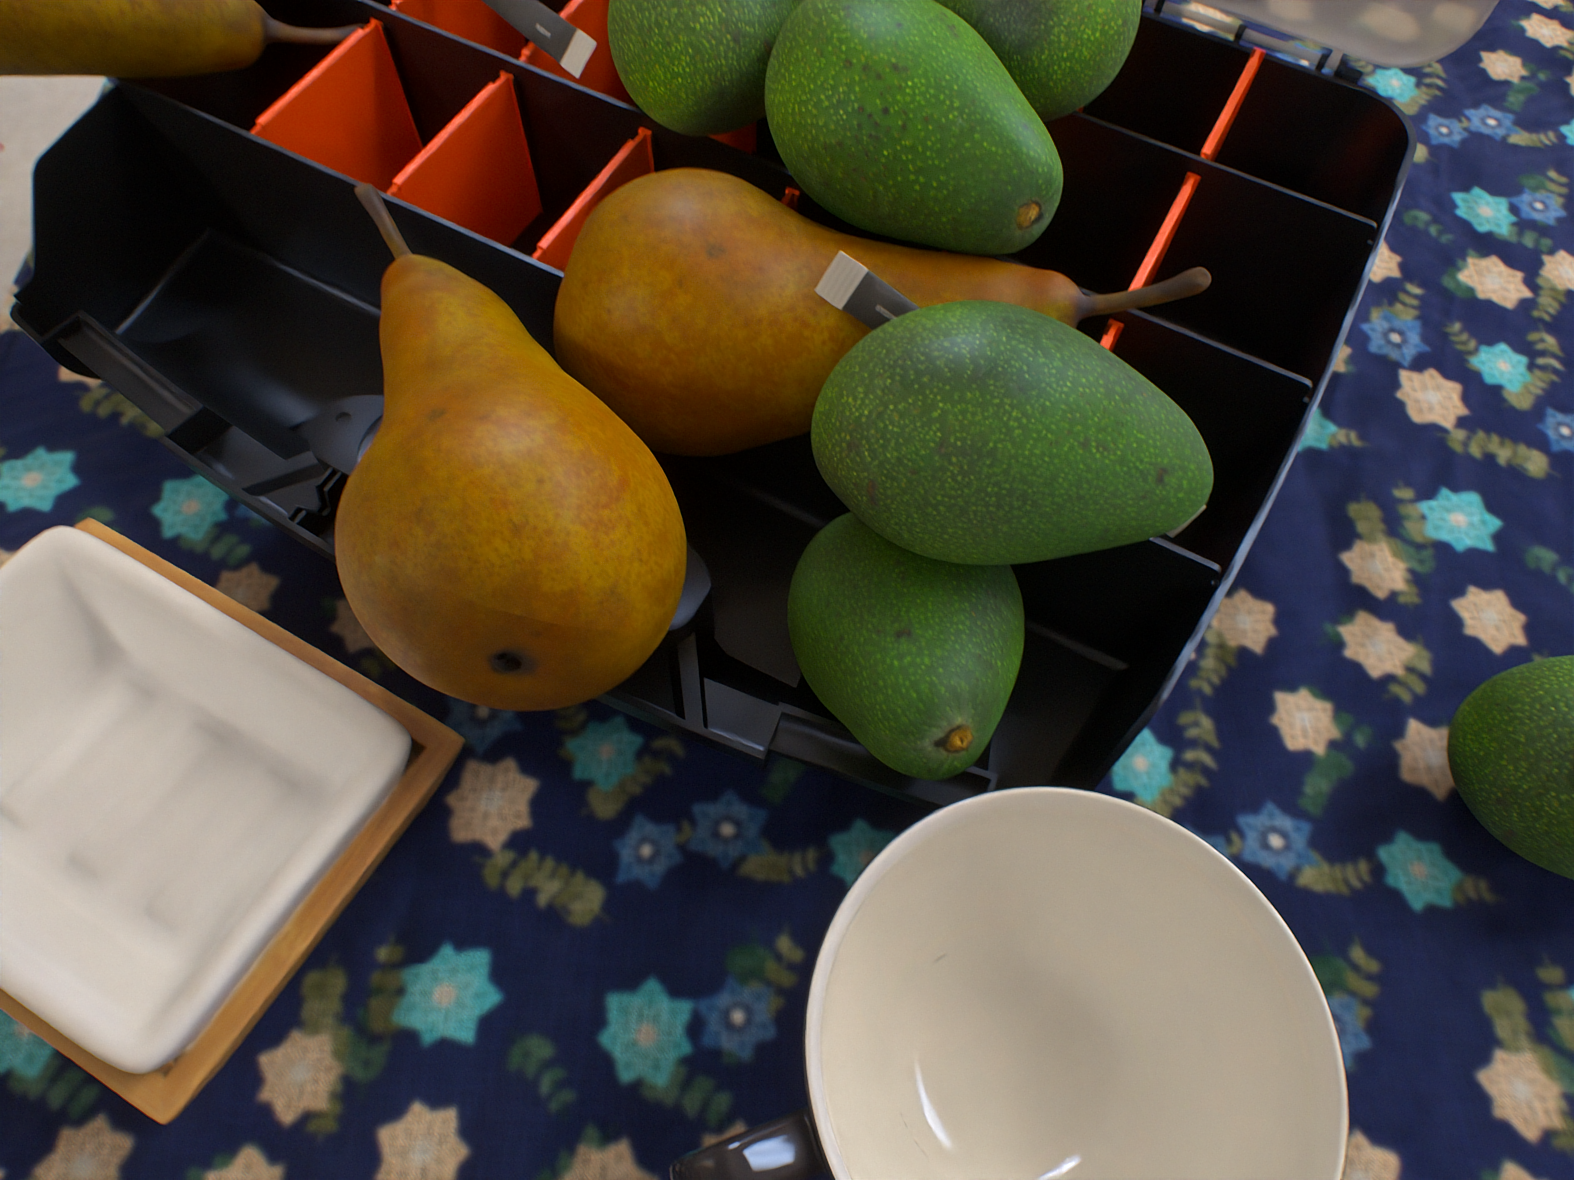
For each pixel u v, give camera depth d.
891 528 0.231
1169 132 0.383
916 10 0.259
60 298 0.334
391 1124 0.254
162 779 0.265
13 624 0.264
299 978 0.269
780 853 0.287
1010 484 0.217
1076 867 0.250
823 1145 0.195
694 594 0.285
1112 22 0.274
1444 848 0.293
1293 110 0.356
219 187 0.349
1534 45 0.457
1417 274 0.393
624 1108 0.257
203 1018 0.222
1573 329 0.383
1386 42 0.454
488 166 0.346
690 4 0.279
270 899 0.229
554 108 0.338
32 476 0.333
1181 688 0.313
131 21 0.305
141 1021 0.223
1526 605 0.330
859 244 0.274
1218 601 0.260
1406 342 0.377
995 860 0.252
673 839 0.288
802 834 0.289
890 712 0.227
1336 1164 0.196
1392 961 0.279
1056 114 0.297
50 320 0.333
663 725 0.273
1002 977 0.267
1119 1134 0.248
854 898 0.216
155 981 0.238
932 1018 0.262
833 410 0.229
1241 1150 0.223
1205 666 0.316
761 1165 0.194
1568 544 0.340
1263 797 0.298
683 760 0.298
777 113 0.274
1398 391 0.367
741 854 0.286
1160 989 0.251
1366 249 0.313
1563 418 0.364
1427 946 0.281
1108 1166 0.244
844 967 0.235
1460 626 0.325
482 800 0.291
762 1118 0.257
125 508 0.329
